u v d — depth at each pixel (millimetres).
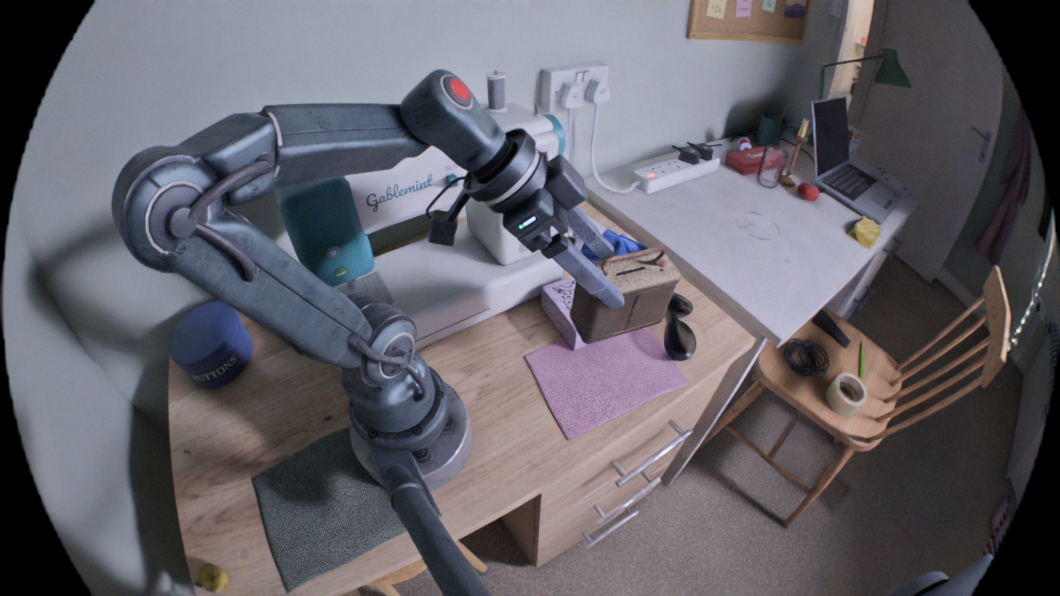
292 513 441
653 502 1156
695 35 880
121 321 554
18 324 266
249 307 218
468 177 359
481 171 322
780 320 670
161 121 441
